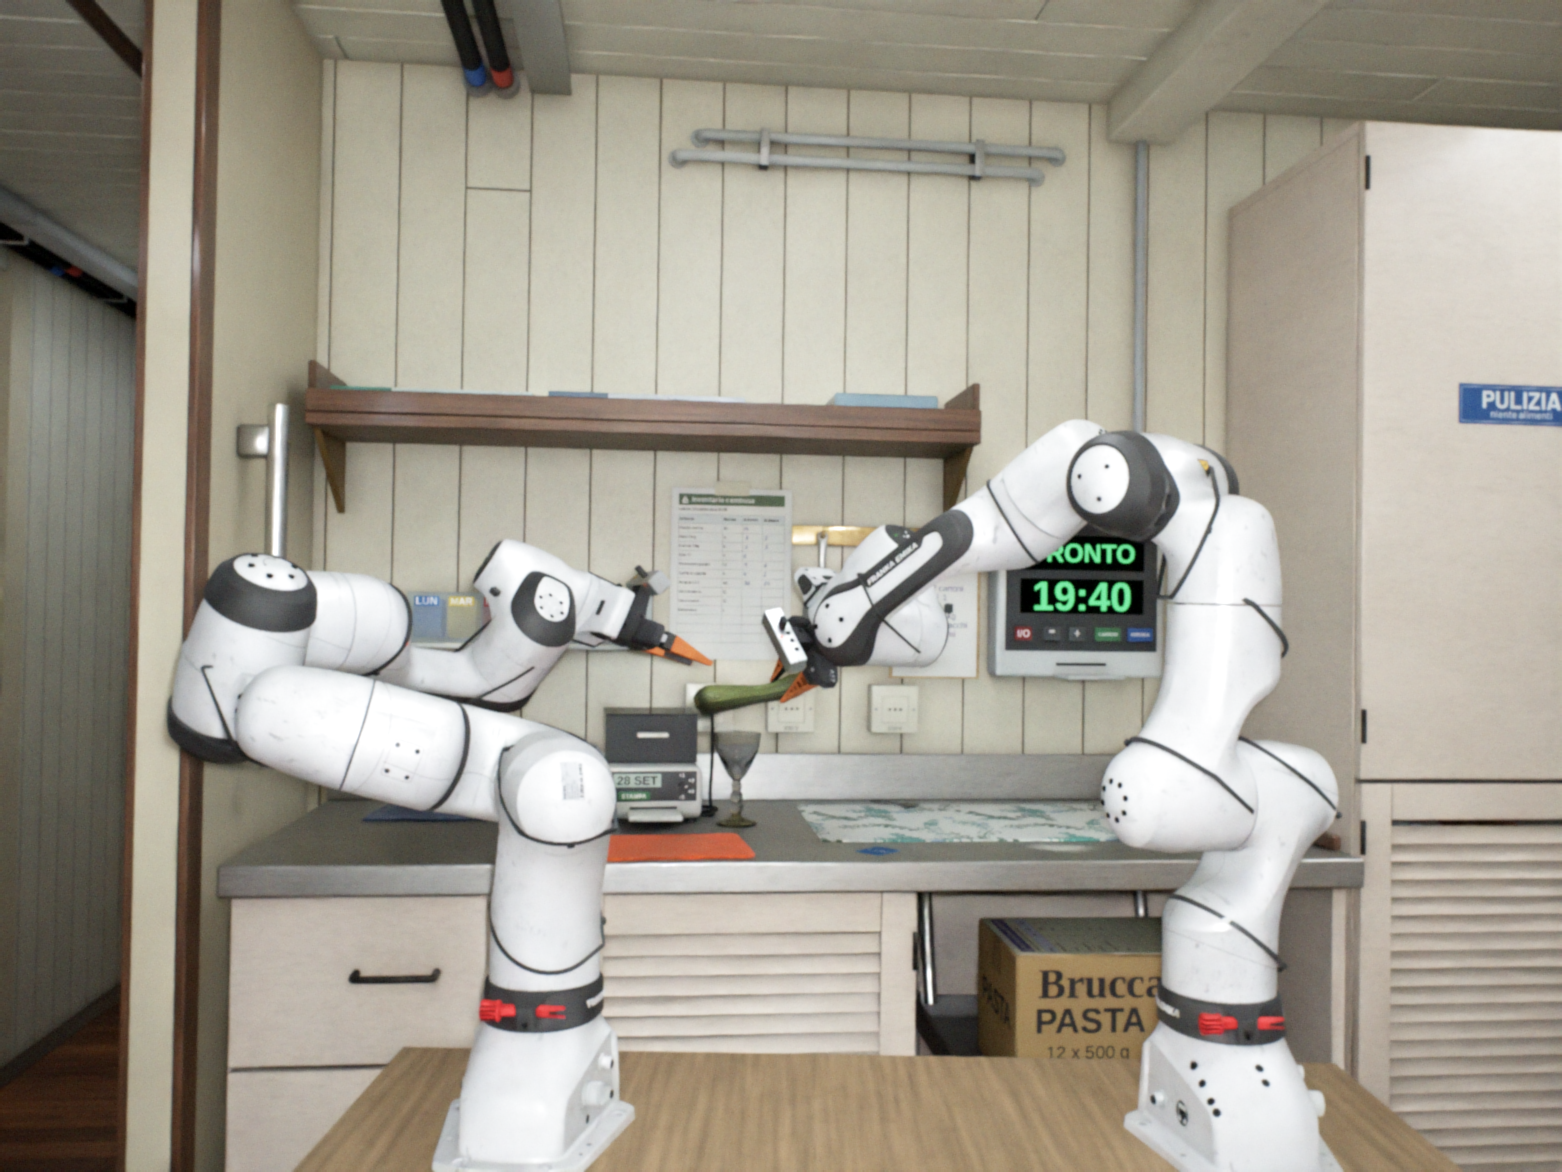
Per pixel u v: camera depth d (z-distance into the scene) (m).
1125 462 1.275
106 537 3.956
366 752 1.196
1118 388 2.315
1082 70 2.175
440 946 1.646
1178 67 2.002
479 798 1.294
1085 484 1.299
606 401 1.996
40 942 3.568
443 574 2.183
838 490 2.257
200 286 1.572
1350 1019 1.889
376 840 1.786
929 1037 1.987
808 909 1.697
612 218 2.223
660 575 1.698
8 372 3.345
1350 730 1.902
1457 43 2.052
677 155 2.210
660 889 1.656
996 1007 1.862
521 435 2.043
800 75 2.213
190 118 1.573
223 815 1.727
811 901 1.697
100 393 3.895
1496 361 1.908
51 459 3.584
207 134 1.586
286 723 1.178
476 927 1.651
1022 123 2.304
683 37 2.073
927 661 1.618
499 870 1.252
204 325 1.587
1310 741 2.016
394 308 2.181
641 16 2.001
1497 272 1.911
